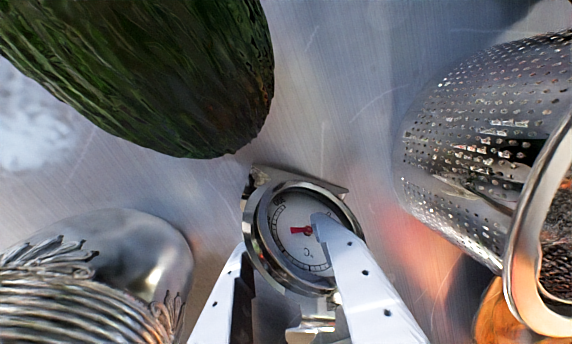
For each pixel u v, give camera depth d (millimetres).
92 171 96
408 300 166
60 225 79
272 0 89
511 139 66
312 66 100
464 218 83
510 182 65
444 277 165
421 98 108
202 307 130
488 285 157
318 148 113
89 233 75
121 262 70
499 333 195
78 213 91
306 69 100
